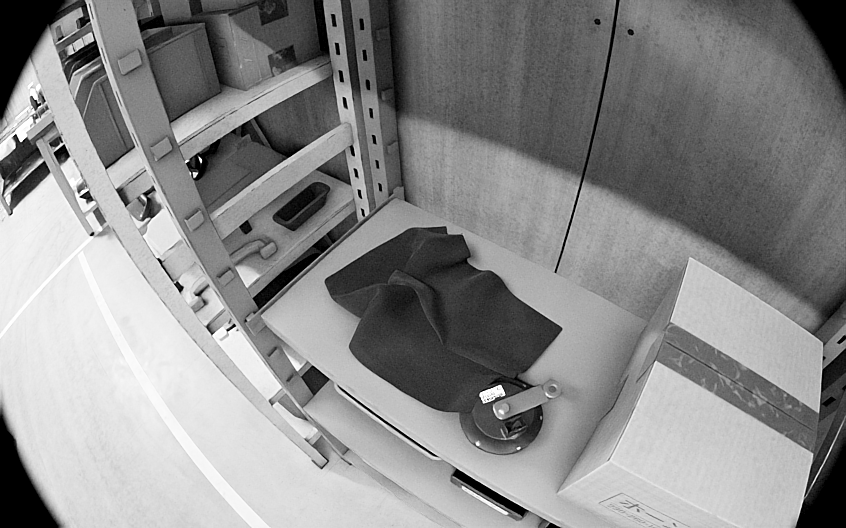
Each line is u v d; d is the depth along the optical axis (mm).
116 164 417
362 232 652
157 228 674
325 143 626
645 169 435
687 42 300
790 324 319
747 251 394
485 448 397
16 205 2405
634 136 418
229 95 512
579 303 550
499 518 623
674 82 341
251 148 836
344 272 595
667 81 346
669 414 278
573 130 468
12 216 2281
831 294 319
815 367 279
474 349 493
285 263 717
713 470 238
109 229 1981
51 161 1481
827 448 280
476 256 613
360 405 743
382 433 744
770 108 277
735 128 322
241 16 434
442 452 422
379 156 653
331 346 515
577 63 402
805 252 328
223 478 1107
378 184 707
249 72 500
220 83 551
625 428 276
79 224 2051
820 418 351
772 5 204
